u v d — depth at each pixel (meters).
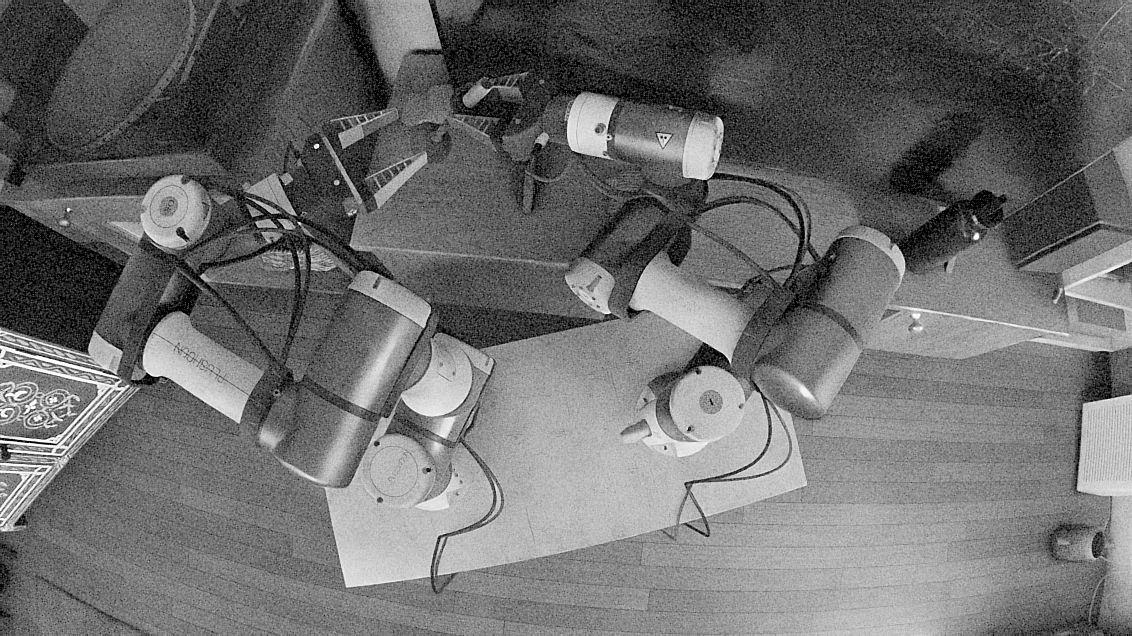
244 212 0.472
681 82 0.619
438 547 0.763
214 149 0.539
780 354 0.406
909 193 0.769
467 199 0.835
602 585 1.188
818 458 1.257
